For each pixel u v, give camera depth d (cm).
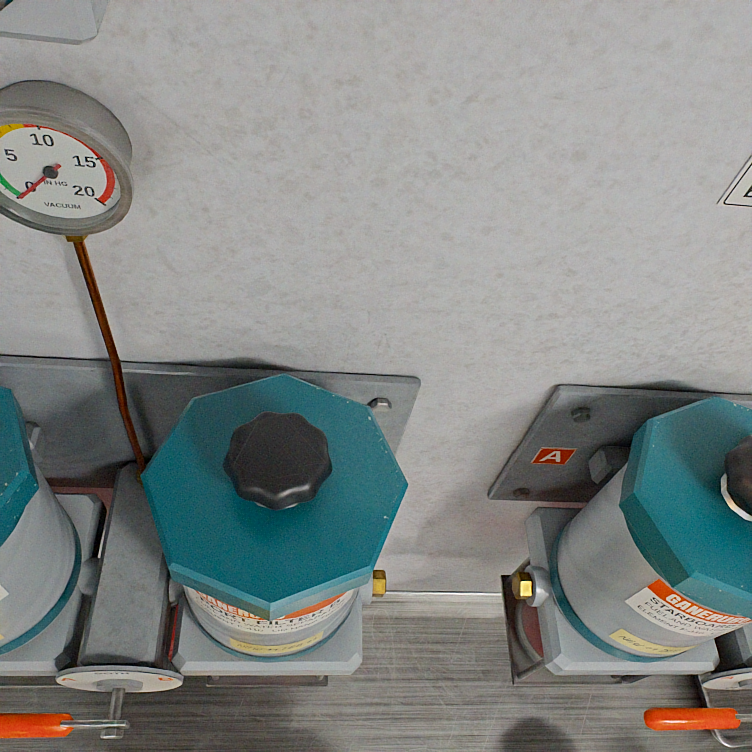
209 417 42.7
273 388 44.4
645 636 51.4
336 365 49.8
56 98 30.0
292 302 43.8
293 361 49.2
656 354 49.6
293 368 50.0
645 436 46.5
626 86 31.6
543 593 59.1
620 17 28.9
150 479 40.0
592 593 52.9
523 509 73.1
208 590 38.5
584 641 57.2
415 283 42.6
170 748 86.4
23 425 42.8
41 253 39.6
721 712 56.5
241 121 32.6
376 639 96.7
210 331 46.1
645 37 29.6
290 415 39.5
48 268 40.6
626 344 48.5
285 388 44.5
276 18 28.5
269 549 38.8
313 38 29.3
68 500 57.8
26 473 39.5
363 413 44.3
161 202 36.6
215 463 41.1
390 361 49.5
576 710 95.2
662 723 55.4
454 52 30.0
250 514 39.7
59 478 61.8
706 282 43.2
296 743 88.5
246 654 51.4
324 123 32.8
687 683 99.1
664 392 53.1
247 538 38.9
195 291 42.7
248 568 38.0
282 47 29.6
